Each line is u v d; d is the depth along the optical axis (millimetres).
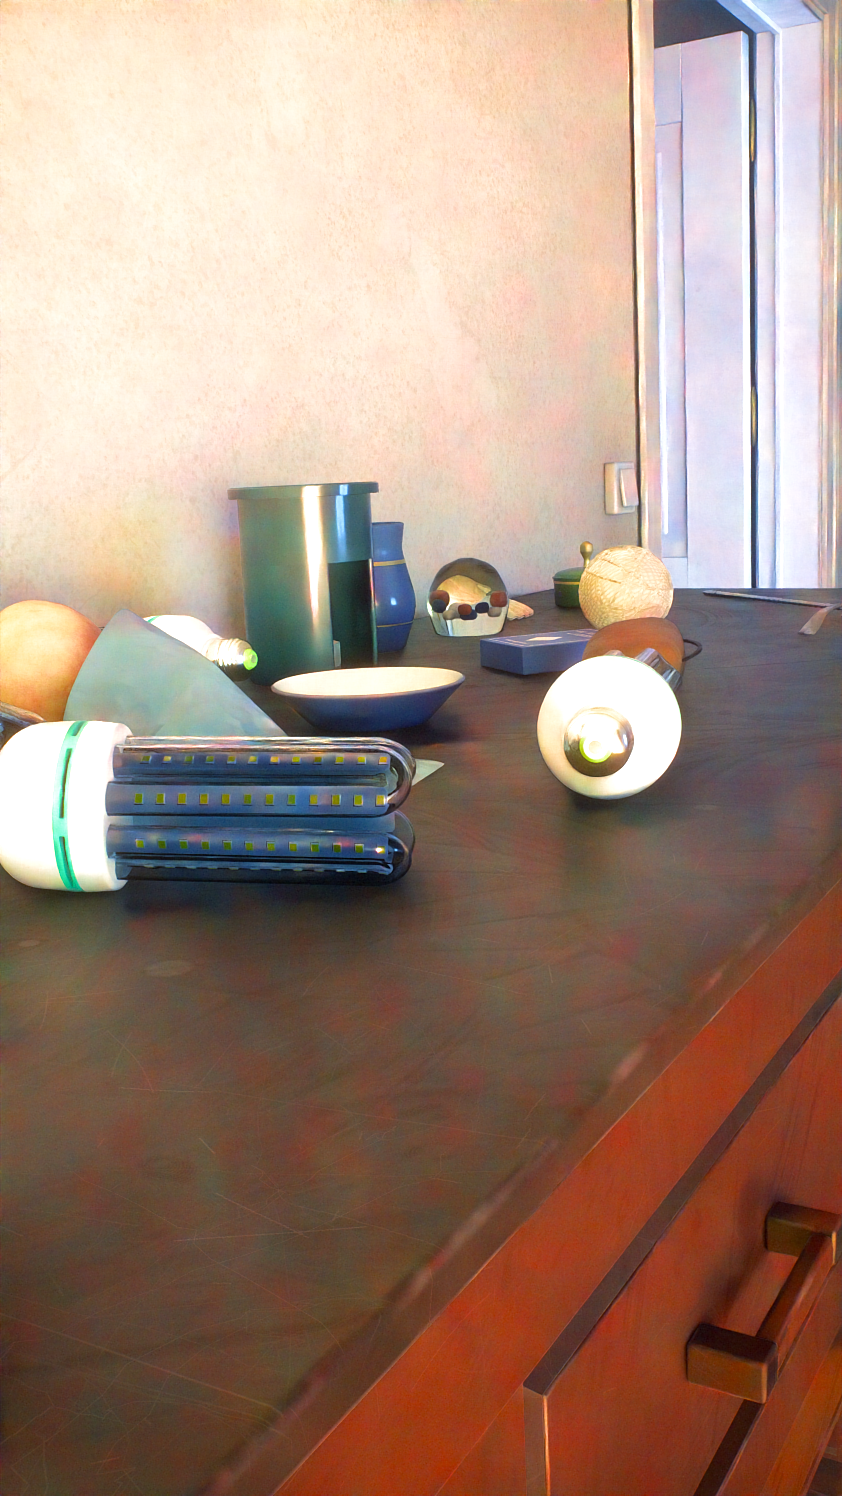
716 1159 517
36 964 418
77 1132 307
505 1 1504
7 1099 326
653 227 1875
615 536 1845
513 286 1555
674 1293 480
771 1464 596
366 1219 266
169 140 1055
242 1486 203
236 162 1125
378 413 1328
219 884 492
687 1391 498
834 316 2700
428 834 547
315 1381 220
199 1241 261
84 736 472
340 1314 236
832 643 1046
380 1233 261
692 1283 496
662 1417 476
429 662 1045
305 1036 355
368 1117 308
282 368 1193
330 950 418
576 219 1689
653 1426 468
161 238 1053
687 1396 498
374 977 394
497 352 1530
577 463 1728
